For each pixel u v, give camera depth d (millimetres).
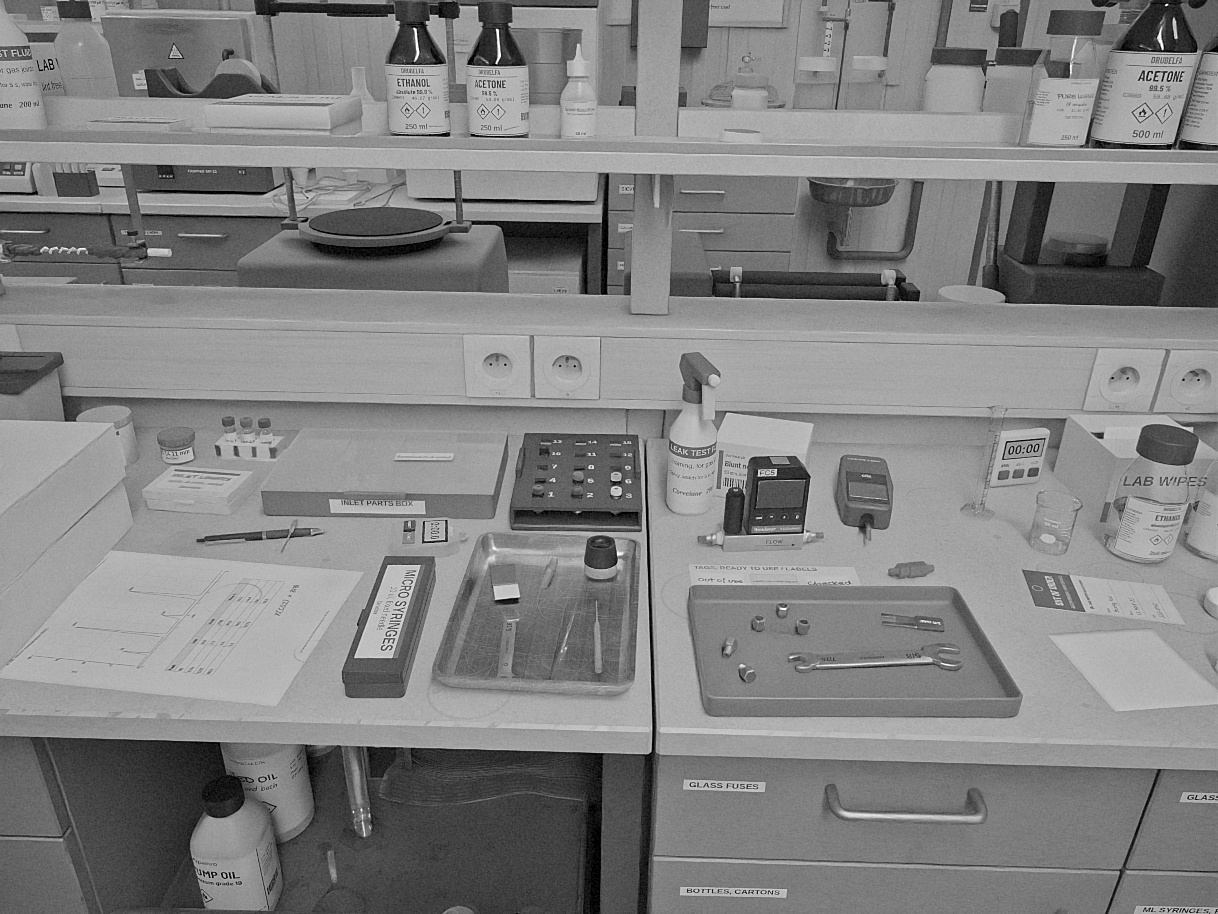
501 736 786
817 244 3439
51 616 907
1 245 1087
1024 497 1157
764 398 1214
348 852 1136
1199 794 835
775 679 834
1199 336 1179
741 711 789
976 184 3331
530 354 1204
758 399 1215
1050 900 900
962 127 1112
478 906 1071
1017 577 994
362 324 1183
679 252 1432
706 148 996
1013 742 776
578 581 973
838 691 821
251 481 1131
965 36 3122
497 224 3245
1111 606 947
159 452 1235
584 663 853
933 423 1282
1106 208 3413
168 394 1232
